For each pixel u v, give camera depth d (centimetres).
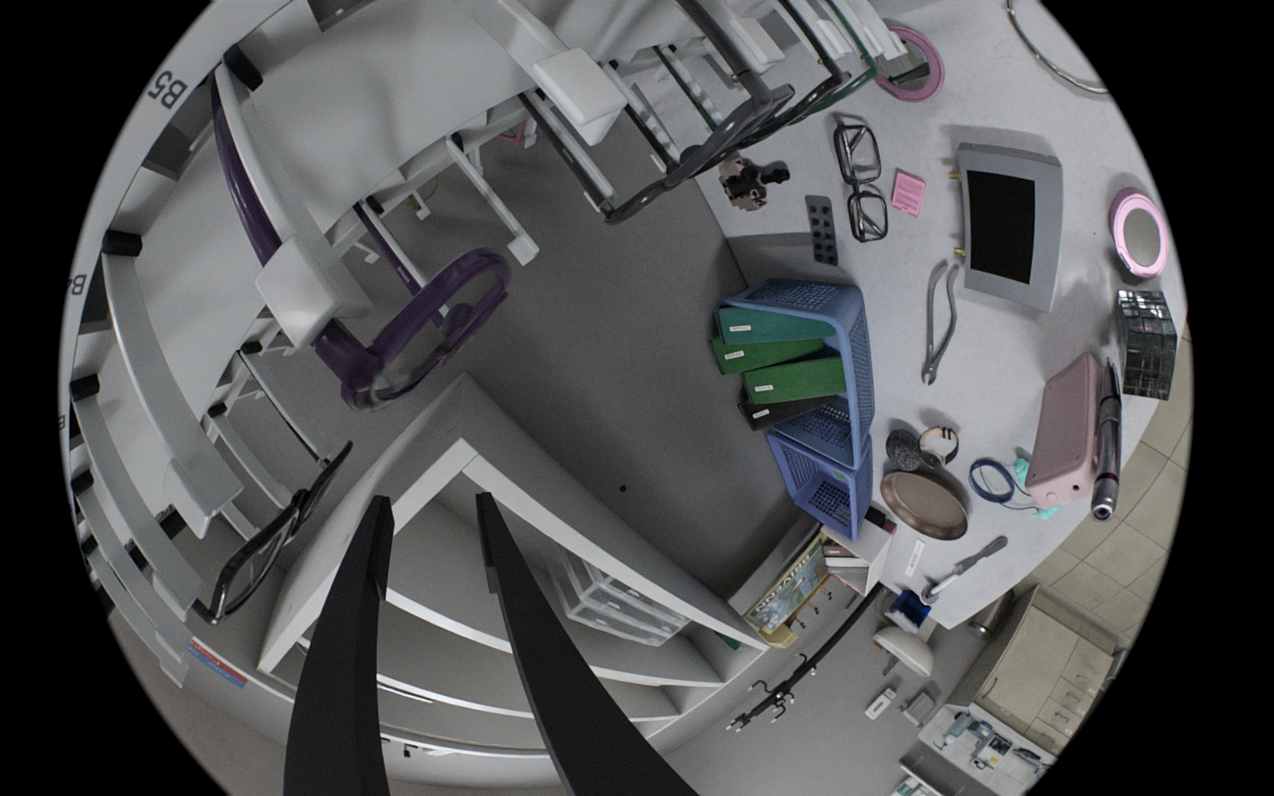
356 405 5.2
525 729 42.9
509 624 5.4
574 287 40.7
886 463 50.3
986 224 13.8
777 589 66.2
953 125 12.0
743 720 82.5
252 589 5.4
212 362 8.5
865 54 7.7
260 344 12.2
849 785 78.8
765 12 13.9
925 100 11.8
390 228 28.9
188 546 14.1
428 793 59.1
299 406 28.6
